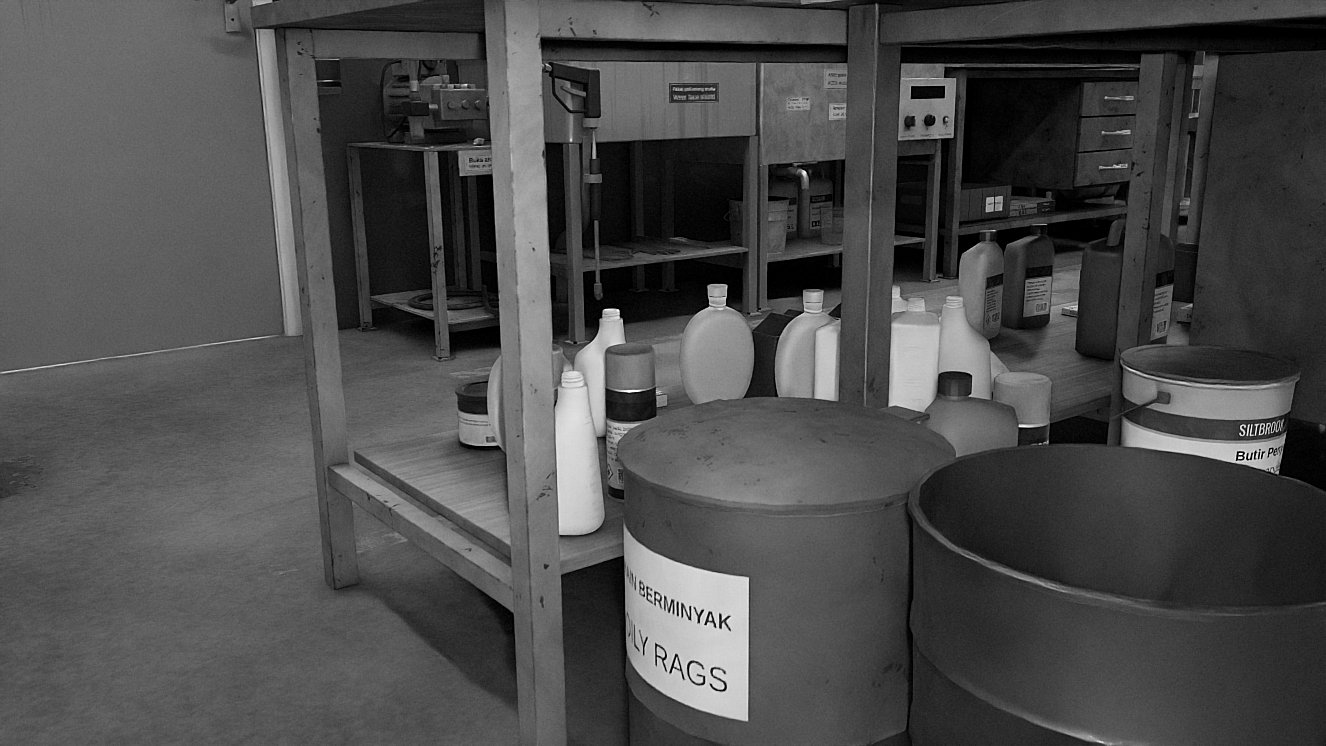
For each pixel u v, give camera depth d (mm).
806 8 1299
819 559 877
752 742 920
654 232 4381
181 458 2369
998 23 1008
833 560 878
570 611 1638
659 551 932
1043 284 2479
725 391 1852
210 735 1335
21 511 2077
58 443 2487
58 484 2220
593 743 1304
